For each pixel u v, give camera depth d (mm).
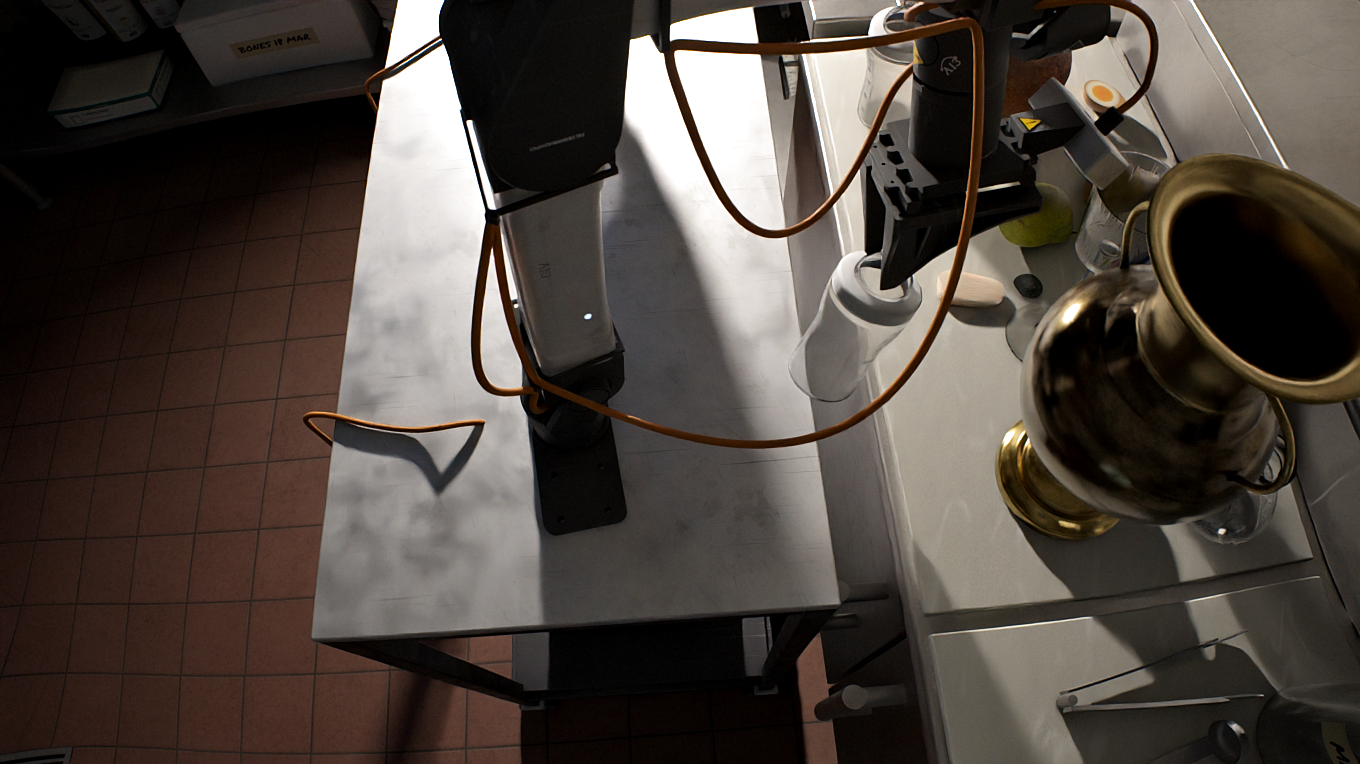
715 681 1273
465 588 651
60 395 1786
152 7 1868
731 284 759
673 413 707
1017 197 509
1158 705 598
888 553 744
